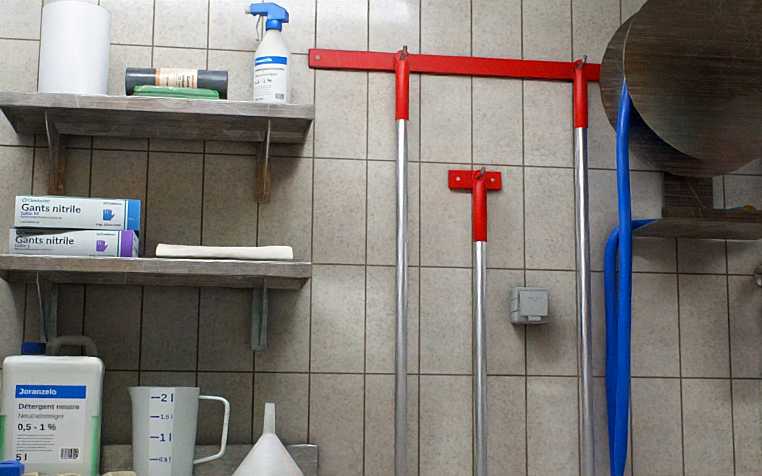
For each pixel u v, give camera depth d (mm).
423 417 2559
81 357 2318
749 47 2581
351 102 2646
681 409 2648
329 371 2544
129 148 2556
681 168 2678
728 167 2696
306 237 2583
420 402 2563
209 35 2622
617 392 2540
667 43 2553
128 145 2556
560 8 2756
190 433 2339
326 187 2607
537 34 2738
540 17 2745
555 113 2714
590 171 2704
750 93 2564
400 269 2531
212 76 2463
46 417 2281
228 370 2513
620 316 2560
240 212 2570
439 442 2555
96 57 2395
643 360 2652
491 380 2594
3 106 2348
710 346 2681
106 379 2473
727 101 2553
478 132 2679
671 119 2527
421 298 2599
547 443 2590
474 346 2600
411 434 2549
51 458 2271
